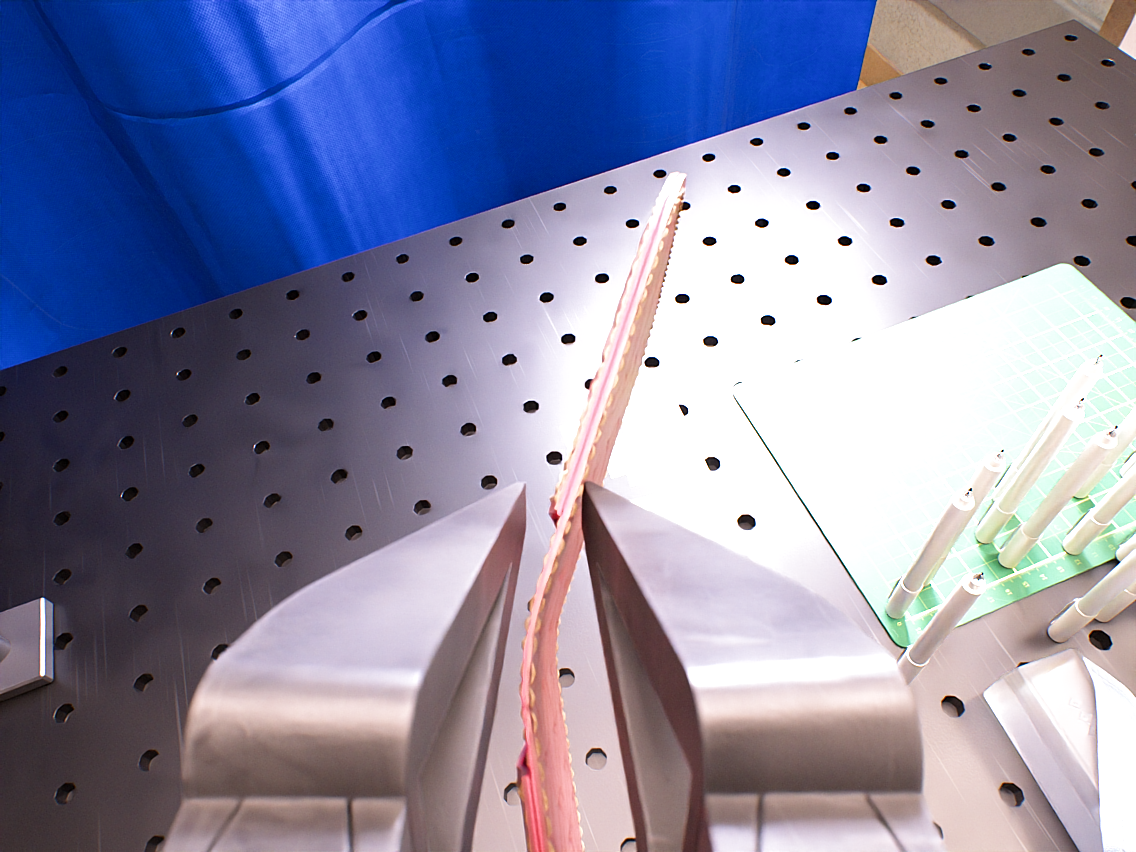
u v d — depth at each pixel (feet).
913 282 2.132
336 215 2.995
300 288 2.336
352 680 0.234
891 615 1.614
